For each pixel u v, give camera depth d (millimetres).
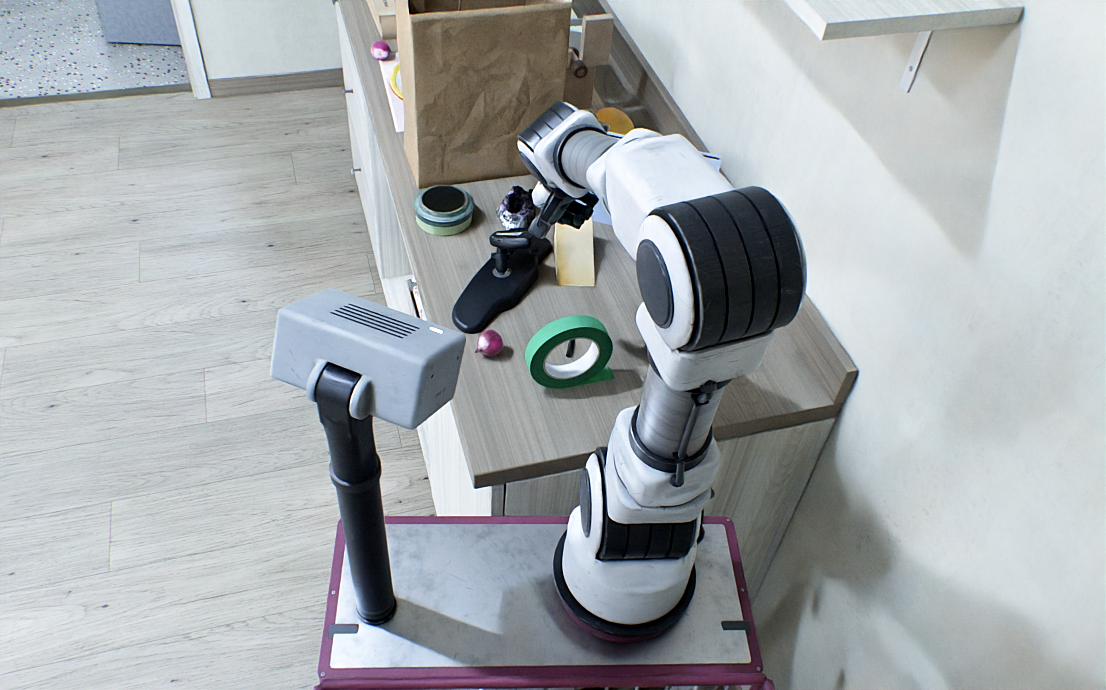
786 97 1361
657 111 1786
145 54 3549
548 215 1037
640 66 1832
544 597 1136
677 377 698
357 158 2708
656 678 1034
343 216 2960
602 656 1088
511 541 1187
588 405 1303
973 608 1133
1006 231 979
